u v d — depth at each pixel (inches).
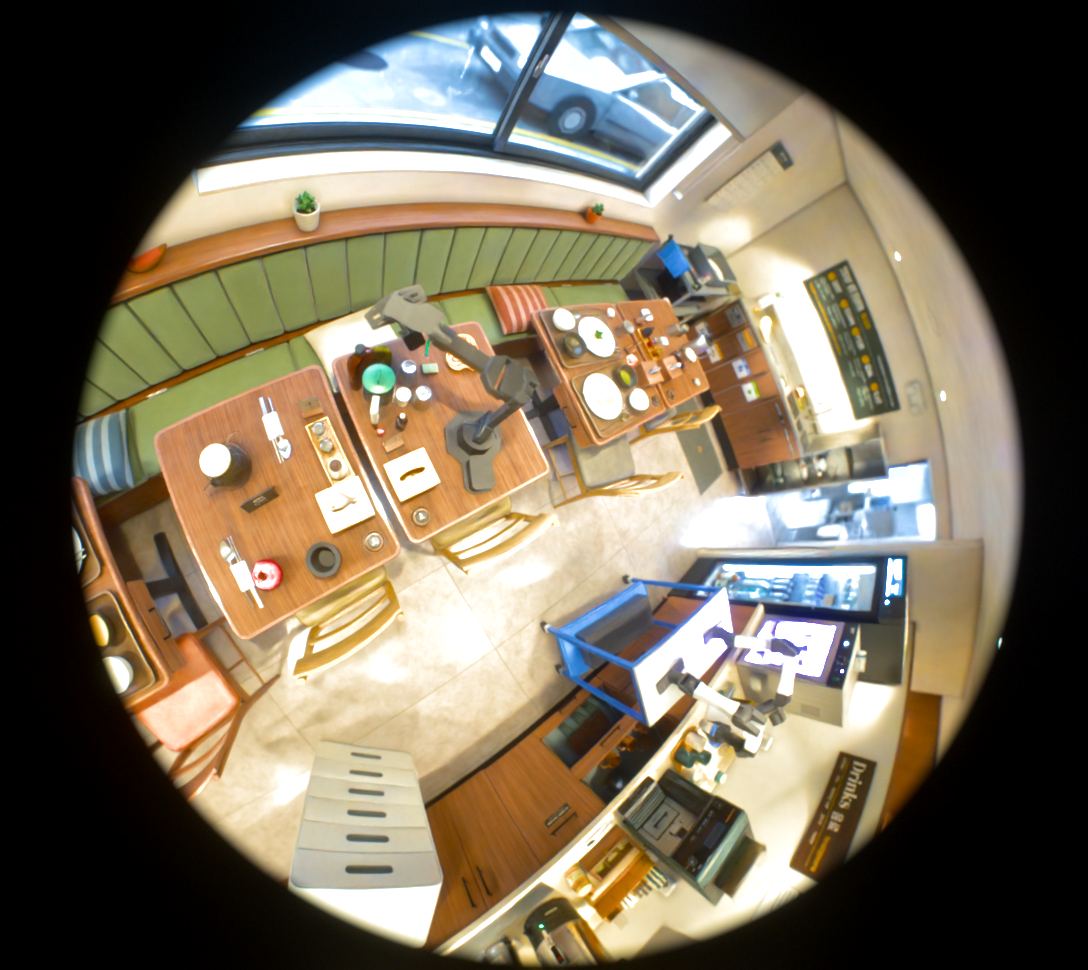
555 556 80.12
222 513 26.12
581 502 86.41
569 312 55.54
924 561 47.70
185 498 23.87
